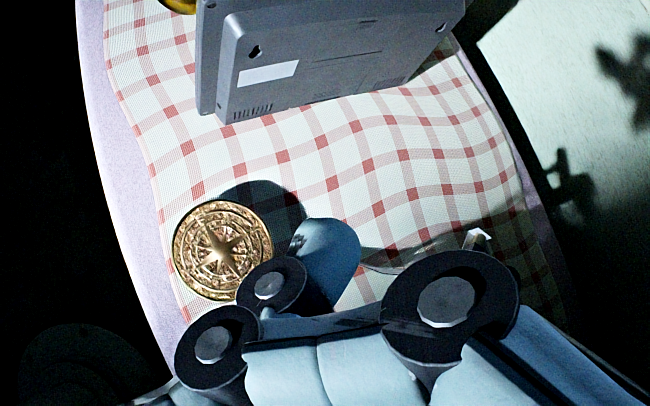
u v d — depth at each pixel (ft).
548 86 1.267
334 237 0.285
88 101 0.895
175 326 0.814
